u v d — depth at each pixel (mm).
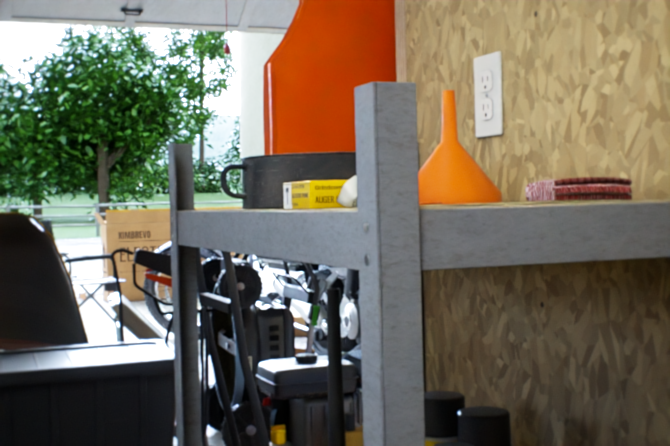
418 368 782
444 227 793
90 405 2422
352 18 1686
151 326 4331
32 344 3092
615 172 1124
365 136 781
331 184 1049
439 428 1255
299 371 2726
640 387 1096
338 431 1425
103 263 10507
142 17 7548
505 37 1333
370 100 769
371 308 781
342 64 1669
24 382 2338
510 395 1352
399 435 776
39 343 3130
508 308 1349
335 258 860
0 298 3057
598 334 1164
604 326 1153
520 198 1312
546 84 1246
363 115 783
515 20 1308
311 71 1659
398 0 1635
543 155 1258
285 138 1660
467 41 1429
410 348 779
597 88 1150
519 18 1299
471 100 1424
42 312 3150
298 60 1659
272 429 2817
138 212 10441
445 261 794
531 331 1298
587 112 1169
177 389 1463
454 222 796
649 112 1067
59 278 3221
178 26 7704
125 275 10403
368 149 776
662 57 1045
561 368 1237
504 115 1342
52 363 2481
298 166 1250
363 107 783
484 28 1383
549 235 830
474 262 804
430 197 1116
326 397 2801
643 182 1080
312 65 1659
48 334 3158
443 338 1530
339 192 1052
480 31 1394
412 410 780
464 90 1442
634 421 1108
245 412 3867
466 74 1435
